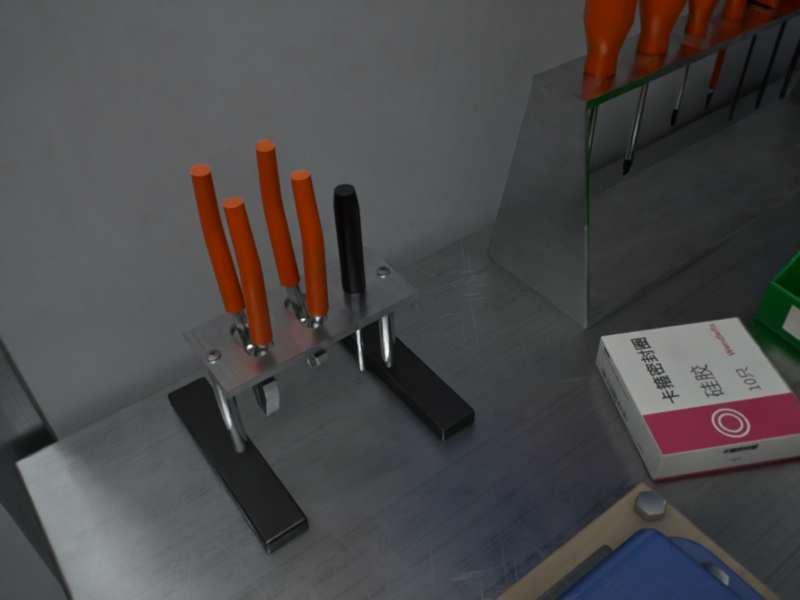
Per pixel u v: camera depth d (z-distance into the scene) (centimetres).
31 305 43.2
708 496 43.5
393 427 48.1
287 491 43.4
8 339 43.5
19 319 43.2
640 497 37.9
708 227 62.0
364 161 53.1
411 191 57.9
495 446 46.7
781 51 82.6
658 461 43.1
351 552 41.6
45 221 41.0
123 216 43.8
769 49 80.7
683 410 44.8
